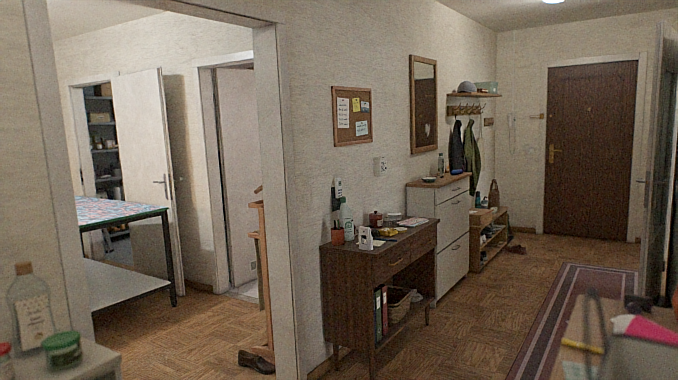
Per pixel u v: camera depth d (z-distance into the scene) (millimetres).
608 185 5163
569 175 5368
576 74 5160
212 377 2749
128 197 4476
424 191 3488
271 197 2422
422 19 3691
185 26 3772
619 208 5140
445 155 4306
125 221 3441
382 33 3142
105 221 3300
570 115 5260
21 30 1323
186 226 4197
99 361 1222
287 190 2358
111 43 4378
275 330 2571
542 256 4774
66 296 1466
